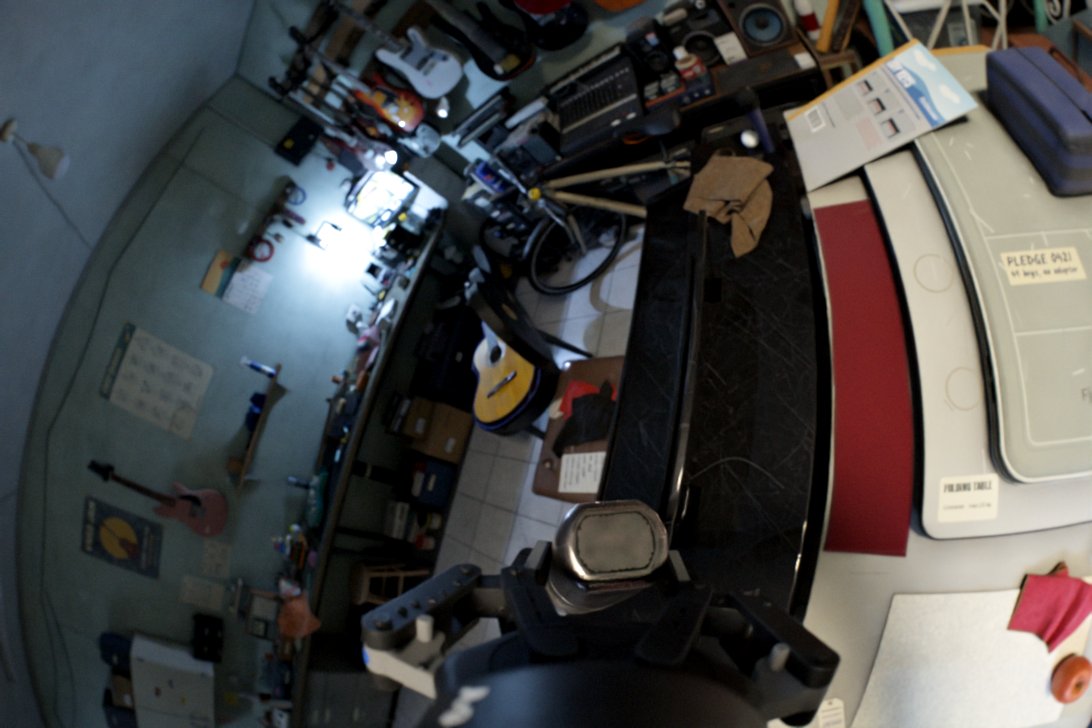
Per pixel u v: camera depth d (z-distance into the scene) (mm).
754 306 616
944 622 202
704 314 542
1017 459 181
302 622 1558
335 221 2497
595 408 1283
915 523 298
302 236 2314
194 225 1739
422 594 105
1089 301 123
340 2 1149
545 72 1753
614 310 2161
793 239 604
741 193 668
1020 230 222
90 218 1025
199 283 1782
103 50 457
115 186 1147
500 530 2013
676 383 649
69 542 871
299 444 2212
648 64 1368
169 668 978
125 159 1112
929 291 355
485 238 2936
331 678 1556
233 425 1900
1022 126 182
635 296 1015
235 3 1090
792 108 1190
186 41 962
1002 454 201
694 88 1227
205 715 996
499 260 3201
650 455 785
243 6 1188
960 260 319
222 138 1817
